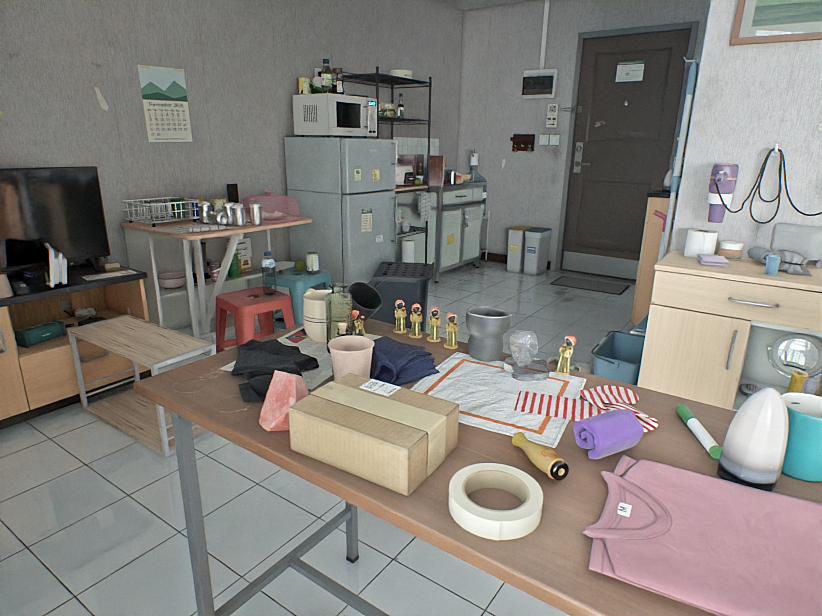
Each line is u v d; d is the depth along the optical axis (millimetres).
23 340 2230
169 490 1824
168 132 2911
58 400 2298
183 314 3163
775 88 1867
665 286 1881
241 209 2709
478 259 5104
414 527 622
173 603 1381
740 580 527
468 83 5171
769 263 1744
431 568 1509
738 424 685
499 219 5323
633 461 730
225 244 3312
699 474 695
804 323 1670
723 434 821
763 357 2064
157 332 2220
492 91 5050
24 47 2317
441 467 725
